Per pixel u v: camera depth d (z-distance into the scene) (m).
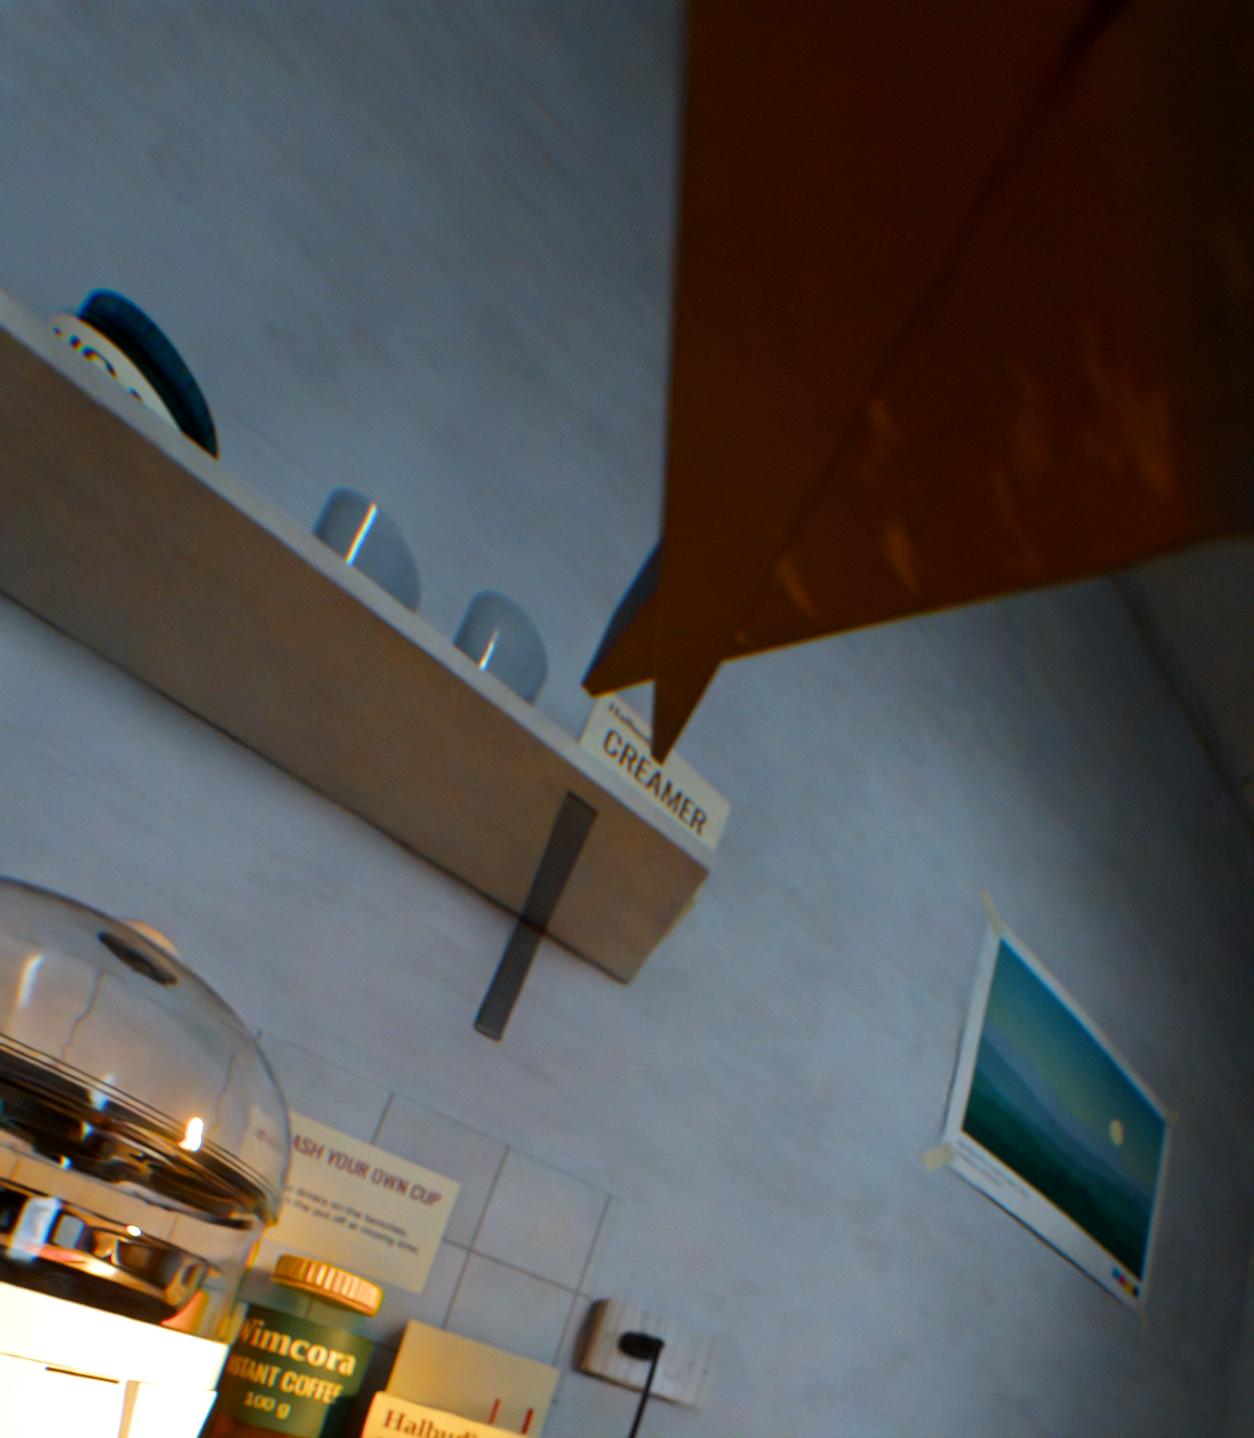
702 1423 0.657
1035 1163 0.912
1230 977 1.269
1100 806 0.998
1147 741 1.077
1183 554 0.964
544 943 0.552
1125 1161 1.047
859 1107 0.744
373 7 0.431
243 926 0.439
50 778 0.378
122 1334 0.179
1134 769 1.054
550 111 0.504
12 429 0.278
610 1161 0.595
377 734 0.400
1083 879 0.974
